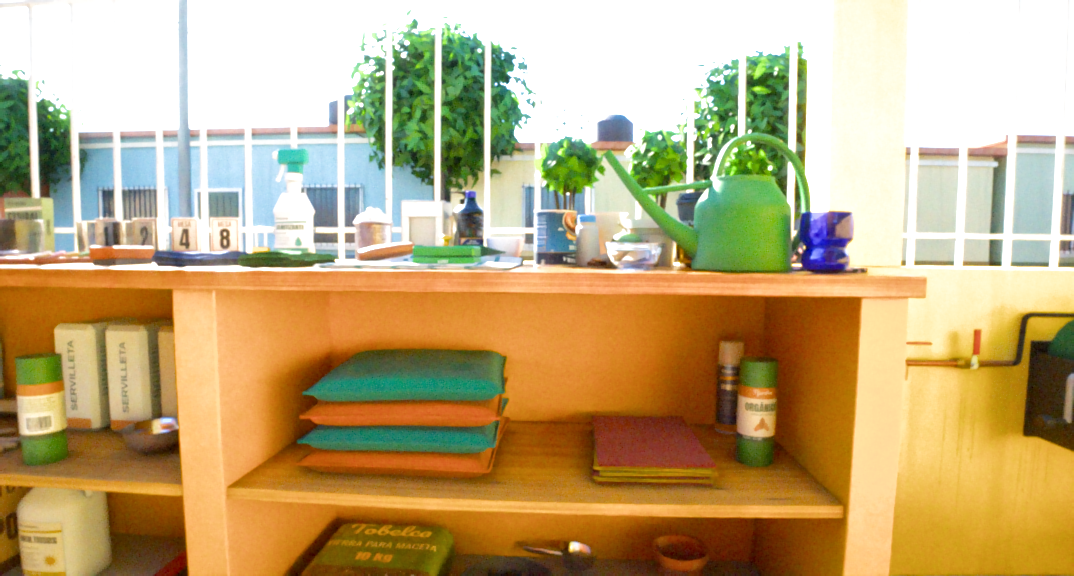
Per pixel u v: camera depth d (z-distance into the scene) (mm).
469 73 9771
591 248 1199
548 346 1402
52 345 1468
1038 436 1408
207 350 957
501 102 11232
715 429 1344
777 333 1278
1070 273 1423
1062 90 1458
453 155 10860
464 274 896
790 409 1190
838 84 1418
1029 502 1470
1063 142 1466
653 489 1006
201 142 1580
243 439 1038
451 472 1033
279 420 1171
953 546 1489
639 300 1384
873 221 1438
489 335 1407
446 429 1051
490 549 1447
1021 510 1473
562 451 1200
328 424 1039
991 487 1472
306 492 975
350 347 1427
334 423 1037
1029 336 1440
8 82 10816
